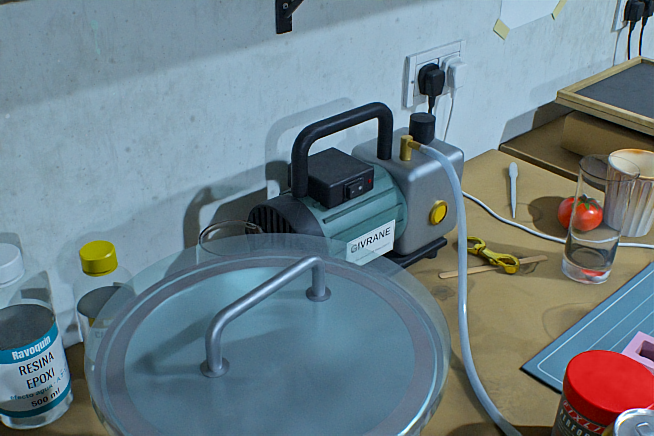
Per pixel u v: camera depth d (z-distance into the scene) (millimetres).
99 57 670
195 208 821
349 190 771
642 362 705
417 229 870
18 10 603
